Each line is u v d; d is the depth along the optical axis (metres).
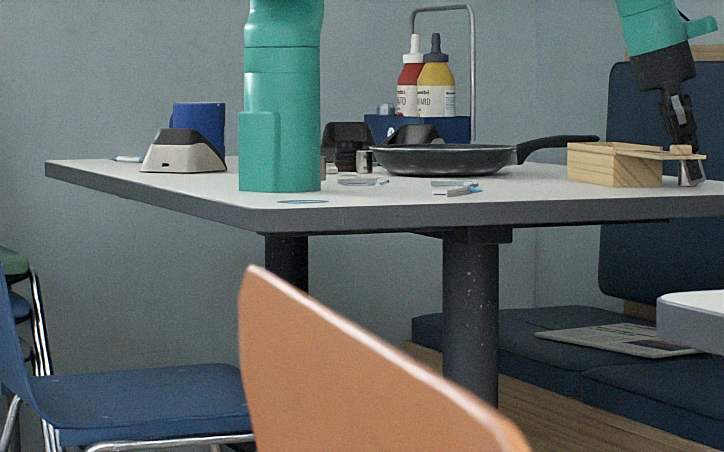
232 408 2.357
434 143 2.724
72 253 3.447
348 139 2.901
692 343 1.089
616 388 2.537
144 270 3.500
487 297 2.223
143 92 3.473
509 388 2.905
